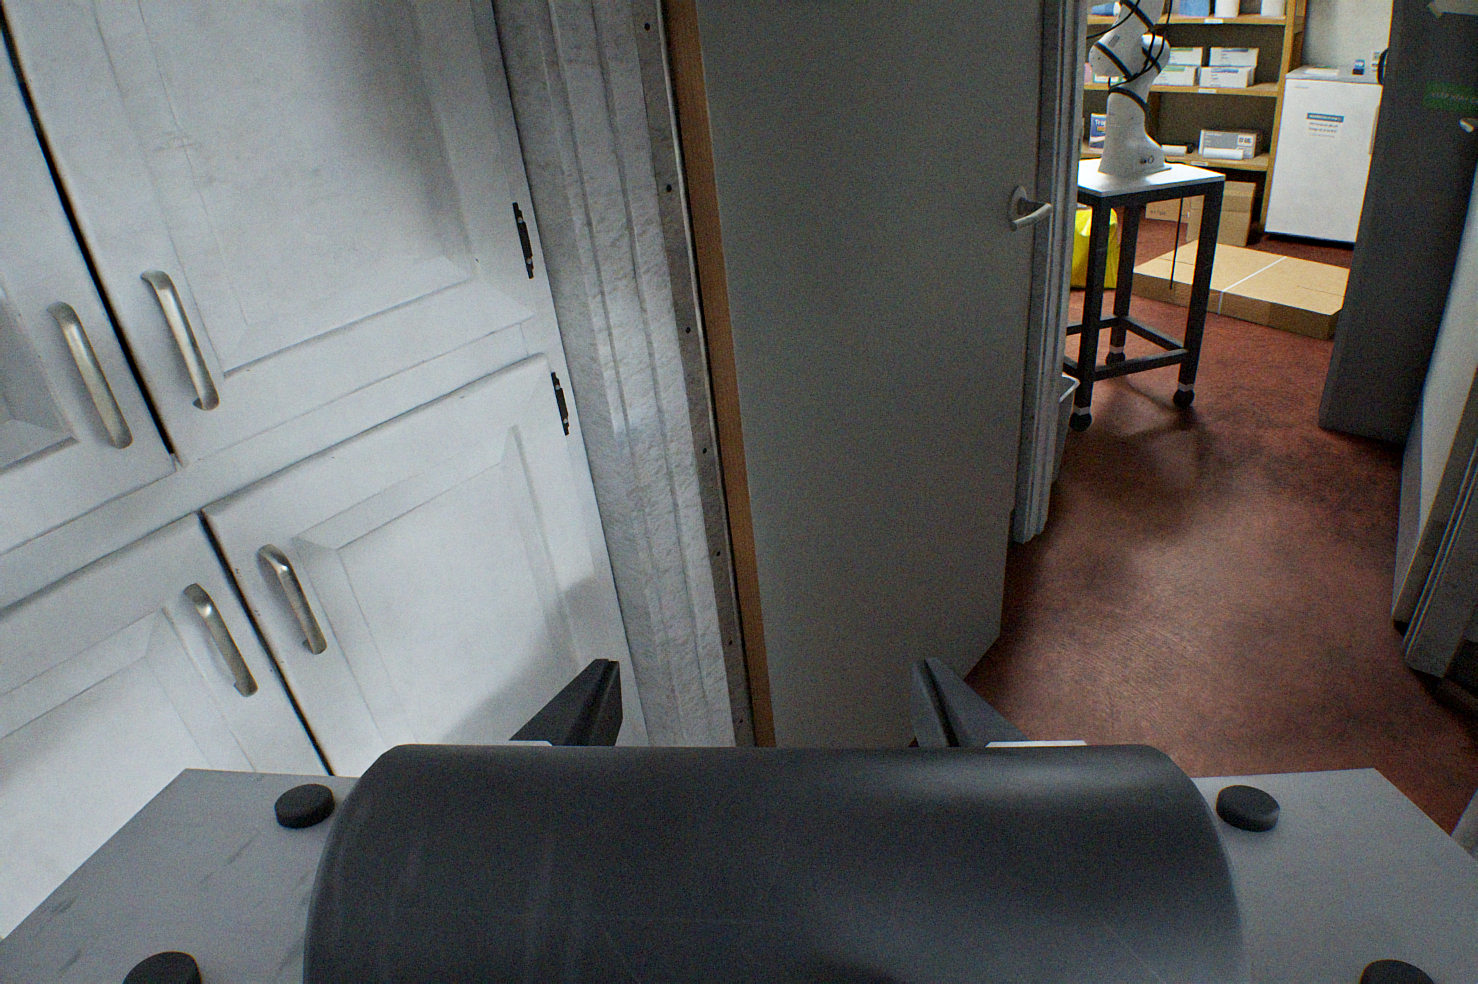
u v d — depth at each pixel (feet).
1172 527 7.231
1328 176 12.660
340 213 2.161
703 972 0.189
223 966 0.216
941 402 4.463
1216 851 0.195
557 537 3.059
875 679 4.807
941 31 3.513
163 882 0.248
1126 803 0.208
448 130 2.319
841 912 0.193
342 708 2.576
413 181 2.287
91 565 1.961
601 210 2.636
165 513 2.093
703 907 0.196
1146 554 6.959
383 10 2.081
